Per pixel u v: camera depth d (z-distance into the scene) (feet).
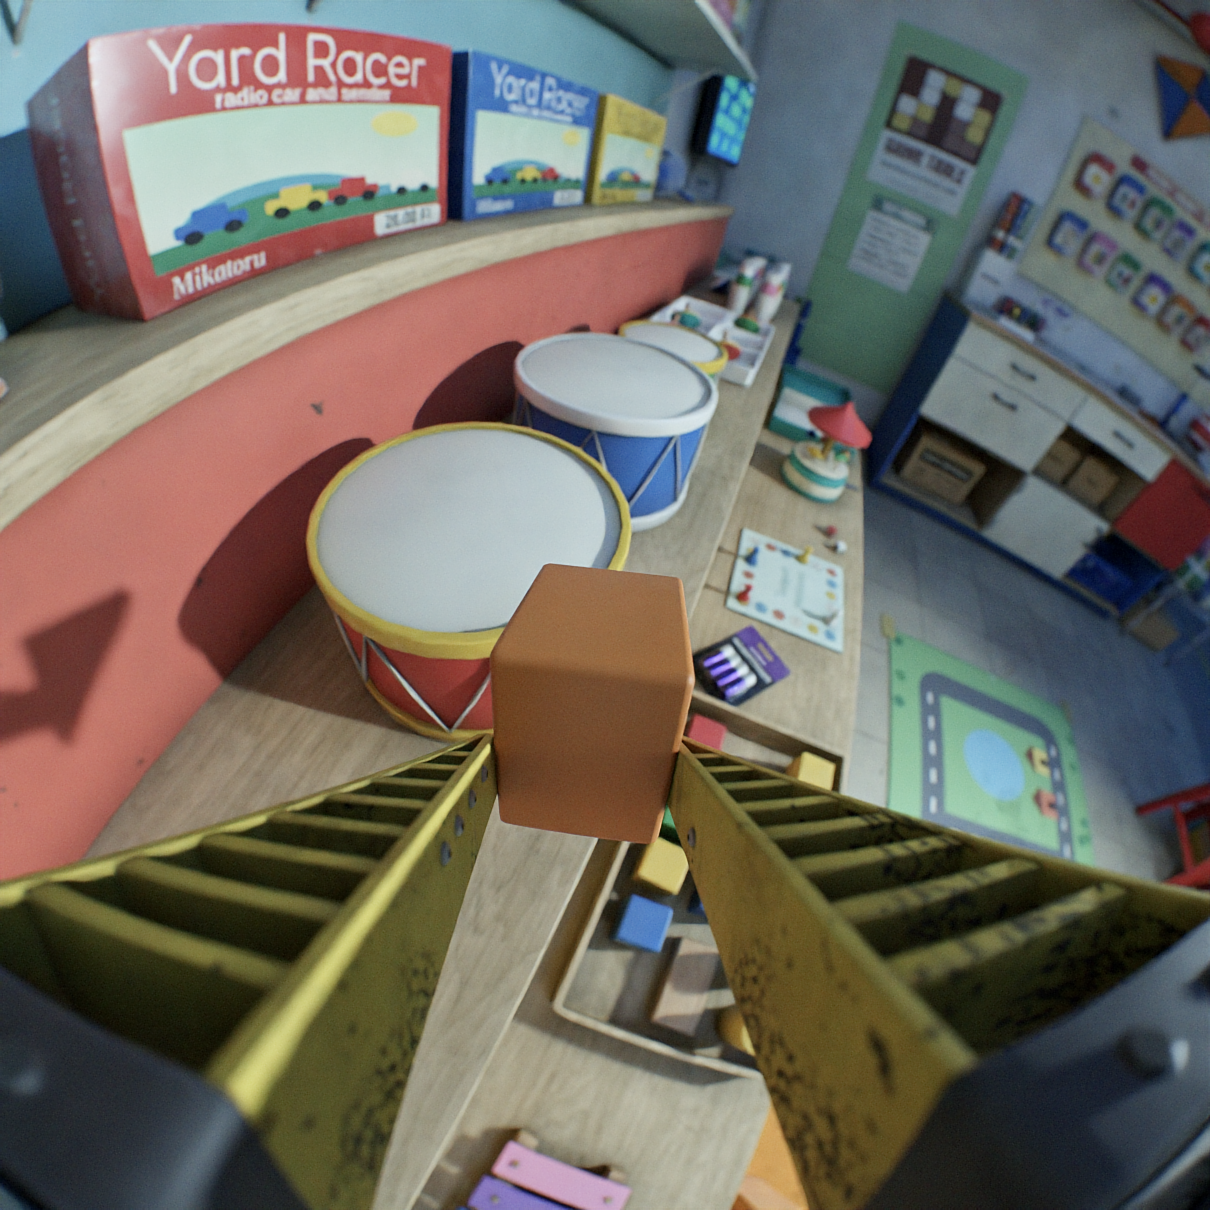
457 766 0.269
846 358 6.628
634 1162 0.818
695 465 1.603
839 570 2.374
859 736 3.838
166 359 0.486
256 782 0.761
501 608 0.671
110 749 0.617
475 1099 0.889
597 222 1.452
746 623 2.061
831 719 1.808
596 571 0.430
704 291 3.298
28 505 0.372
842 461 2.770
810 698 1.859
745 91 3.706
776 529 2.518
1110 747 4.106
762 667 1.920
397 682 0.761
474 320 1.188
